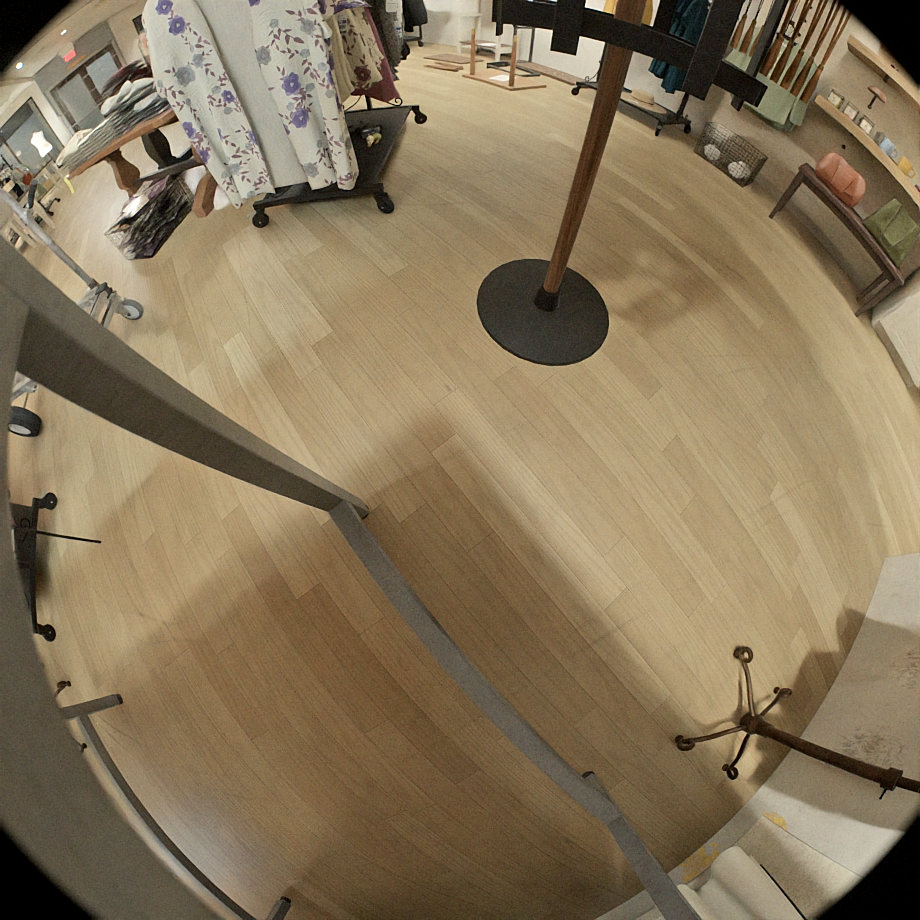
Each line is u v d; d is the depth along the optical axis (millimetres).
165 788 535
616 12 197
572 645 730
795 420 891
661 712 659
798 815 284
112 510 818
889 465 828
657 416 892
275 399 915
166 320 1030
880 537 737
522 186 1190
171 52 281
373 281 1029
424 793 613
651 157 1360
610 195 1194
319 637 738
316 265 1062
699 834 484
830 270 1201
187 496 835
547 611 756
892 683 327
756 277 1091
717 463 851
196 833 482
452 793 614
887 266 704
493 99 1548
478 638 741
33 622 559
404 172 1230
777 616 707
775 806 389
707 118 1368
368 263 1054
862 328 1072
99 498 828
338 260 1064
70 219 1661
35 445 894
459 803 603
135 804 355
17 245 2059
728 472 842
